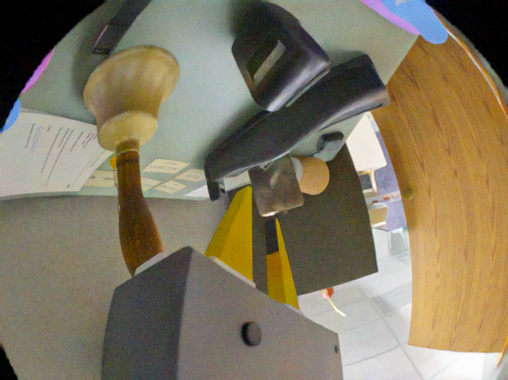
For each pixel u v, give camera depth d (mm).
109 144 78
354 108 154
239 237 94
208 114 177
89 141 107
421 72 410
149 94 76
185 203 598
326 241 923
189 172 341
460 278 603
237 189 955
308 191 481
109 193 254
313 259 944
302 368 57
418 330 883
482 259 459
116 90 59
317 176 441
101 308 215
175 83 101
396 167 835
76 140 91
